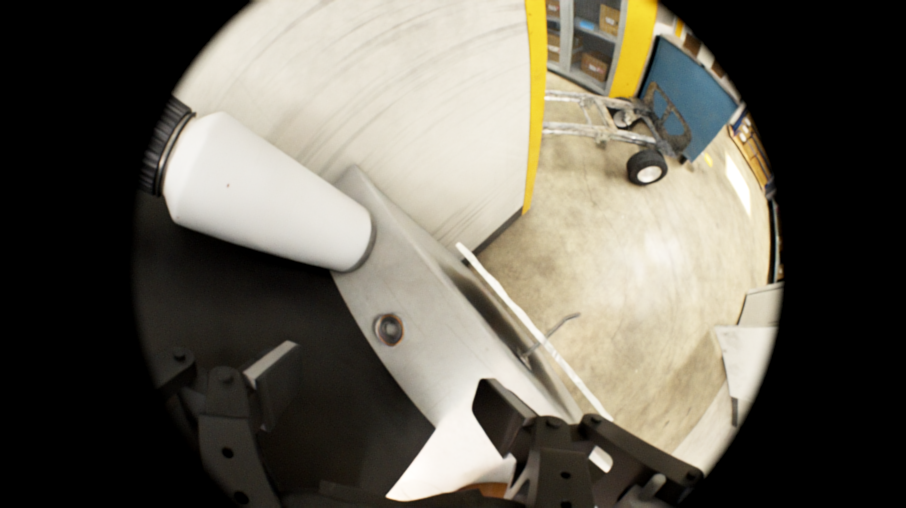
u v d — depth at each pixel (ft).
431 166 1.095
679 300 2.034
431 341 0.524
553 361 2.524
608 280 2.525
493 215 2.294
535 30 0.554
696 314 1.825
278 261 0.439
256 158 0.215
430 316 0.538
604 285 2.531
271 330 0.293
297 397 0.242
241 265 0.302
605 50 2.327
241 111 0.253
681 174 2.273
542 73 0.883
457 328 0.514
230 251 0.283
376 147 0.770
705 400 1.147
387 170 0.916
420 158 0.994
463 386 0.479
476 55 0.620
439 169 1.157
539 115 1.265
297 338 0.346
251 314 0.266
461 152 1.153
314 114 0.471
